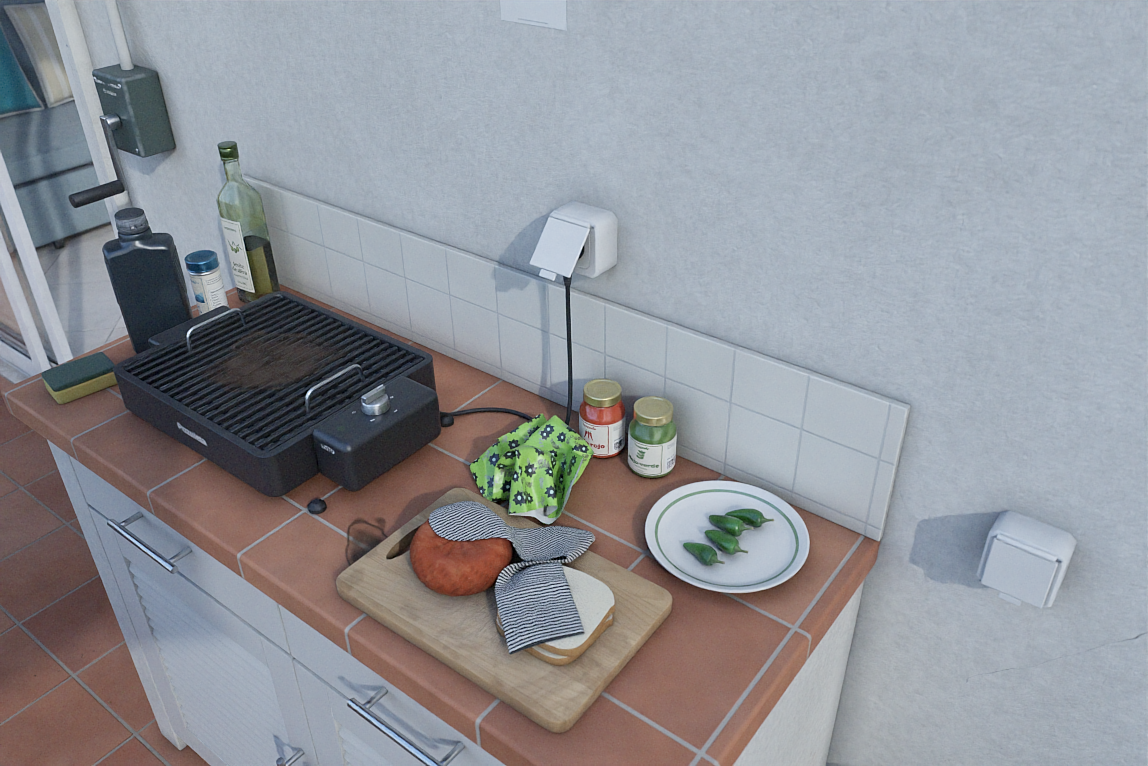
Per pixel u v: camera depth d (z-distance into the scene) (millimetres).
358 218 1539
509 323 1420
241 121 1646
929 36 886
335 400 1307
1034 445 1000
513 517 1190
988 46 858
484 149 1311
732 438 1243
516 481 1182
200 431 1275
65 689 2079
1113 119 822
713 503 1222
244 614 1344
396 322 1600
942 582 1152
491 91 1255
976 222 935
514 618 1014
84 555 2437
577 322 1328
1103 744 1111
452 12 1237
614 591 1081
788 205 1056
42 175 3850
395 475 1293
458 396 1454
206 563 1349
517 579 1067
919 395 1059
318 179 1581
